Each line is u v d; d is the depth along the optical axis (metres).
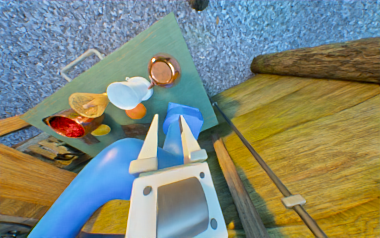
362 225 0.156
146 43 0.252
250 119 0.459
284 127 0.357
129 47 0.252
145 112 0.326
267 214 0.215
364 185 0.189
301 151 0.272
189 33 0.707
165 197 0.063
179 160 0.166
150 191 0.070
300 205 0.179
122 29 0.660
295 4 0.700
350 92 0.347
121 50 0.254
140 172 0.085
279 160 0.278
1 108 0.850
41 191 0.349
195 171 0.092
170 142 0.212
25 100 0.832
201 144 0.476
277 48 0.821
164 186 0.072
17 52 0.673
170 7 0.631
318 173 0.227
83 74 0.274
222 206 0.258
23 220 0.302
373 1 0.721
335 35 0.833
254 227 0.188
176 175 0.084
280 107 0.434
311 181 0.222
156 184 0.075
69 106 0.317
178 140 0.215
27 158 0.352
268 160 0.290
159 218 0.054
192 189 0.070
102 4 0.593
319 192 0.206
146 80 0.294
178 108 0.331
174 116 0.294
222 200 0.267
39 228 0.092
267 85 0.649
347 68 0.355
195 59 0.800
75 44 0.685
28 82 0.767
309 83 0.483
